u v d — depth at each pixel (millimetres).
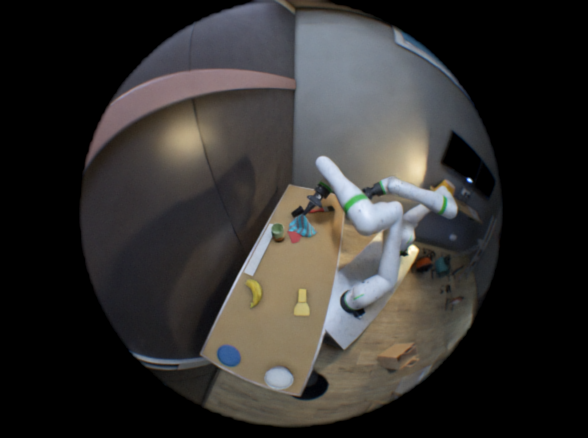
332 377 742
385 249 621
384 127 1059
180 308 444
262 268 817
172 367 243
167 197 364
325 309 650
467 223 1132
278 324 597
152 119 220
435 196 568
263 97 710
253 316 619
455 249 1524
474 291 769
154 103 190
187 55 180
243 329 564
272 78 678
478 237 1067
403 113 877
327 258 866
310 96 1099
